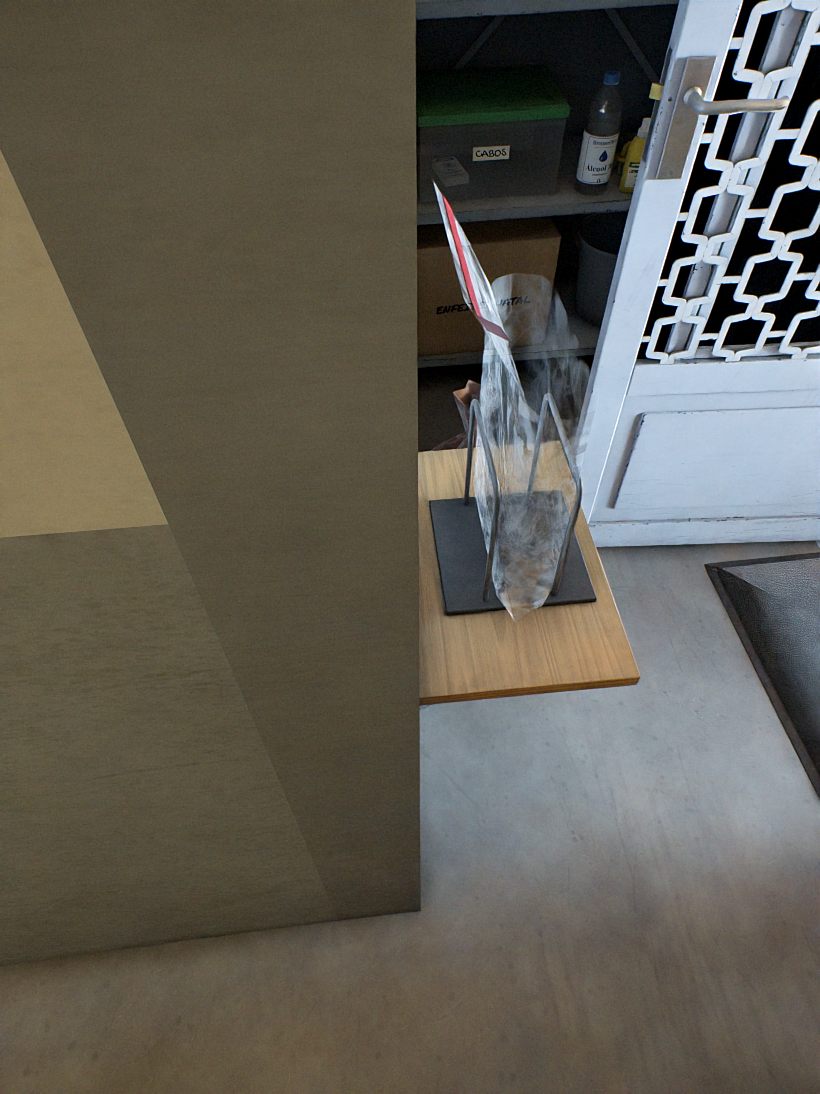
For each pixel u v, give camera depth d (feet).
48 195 0.886
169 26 0.768
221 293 1.007
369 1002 3.923
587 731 4.892
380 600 1.647
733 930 4.130
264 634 1.709
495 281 6.448
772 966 4.021
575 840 4.441
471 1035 3.828
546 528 2.606
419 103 5.564
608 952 4.061
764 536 5.823
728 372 4.501
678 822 4.506
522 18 6.025
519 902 4.223
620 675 2.245
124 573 1.473
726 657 5.250
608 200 5.913
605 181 5.901
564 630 2.353
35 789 2.270
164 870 3.073
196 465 1.257
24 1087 3.734
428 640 2.334
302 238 0.956
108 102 0.816
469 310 6.644
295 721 2.094
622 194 5.974
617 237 7.240
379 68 0.815
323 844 3.035
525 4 4.818
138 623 1.619
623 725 4.918
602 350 4.334
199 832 2.752
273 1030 3.853
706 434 4.926
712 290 4.058
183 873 3.137
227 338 1.064
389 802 2.718
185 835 2.760
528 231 6.271
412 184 0.916
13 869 2.838
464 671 2.259
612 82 5.402
